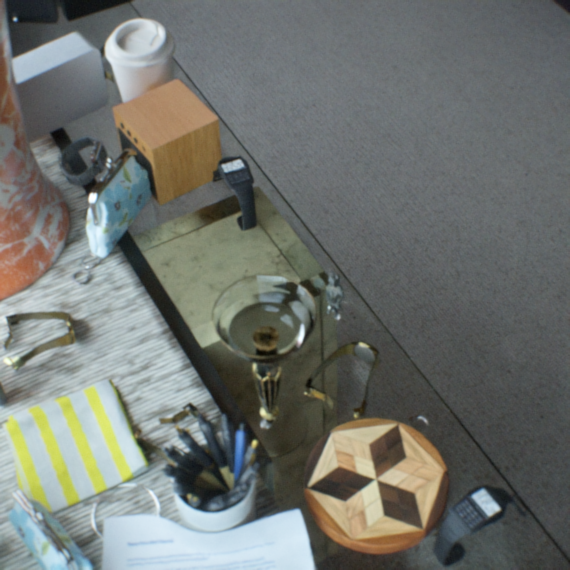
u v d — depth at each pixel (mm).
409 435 1093
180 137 1281
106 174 1236
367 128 2578
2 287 1227
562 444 1985
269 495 1065
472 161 2496
